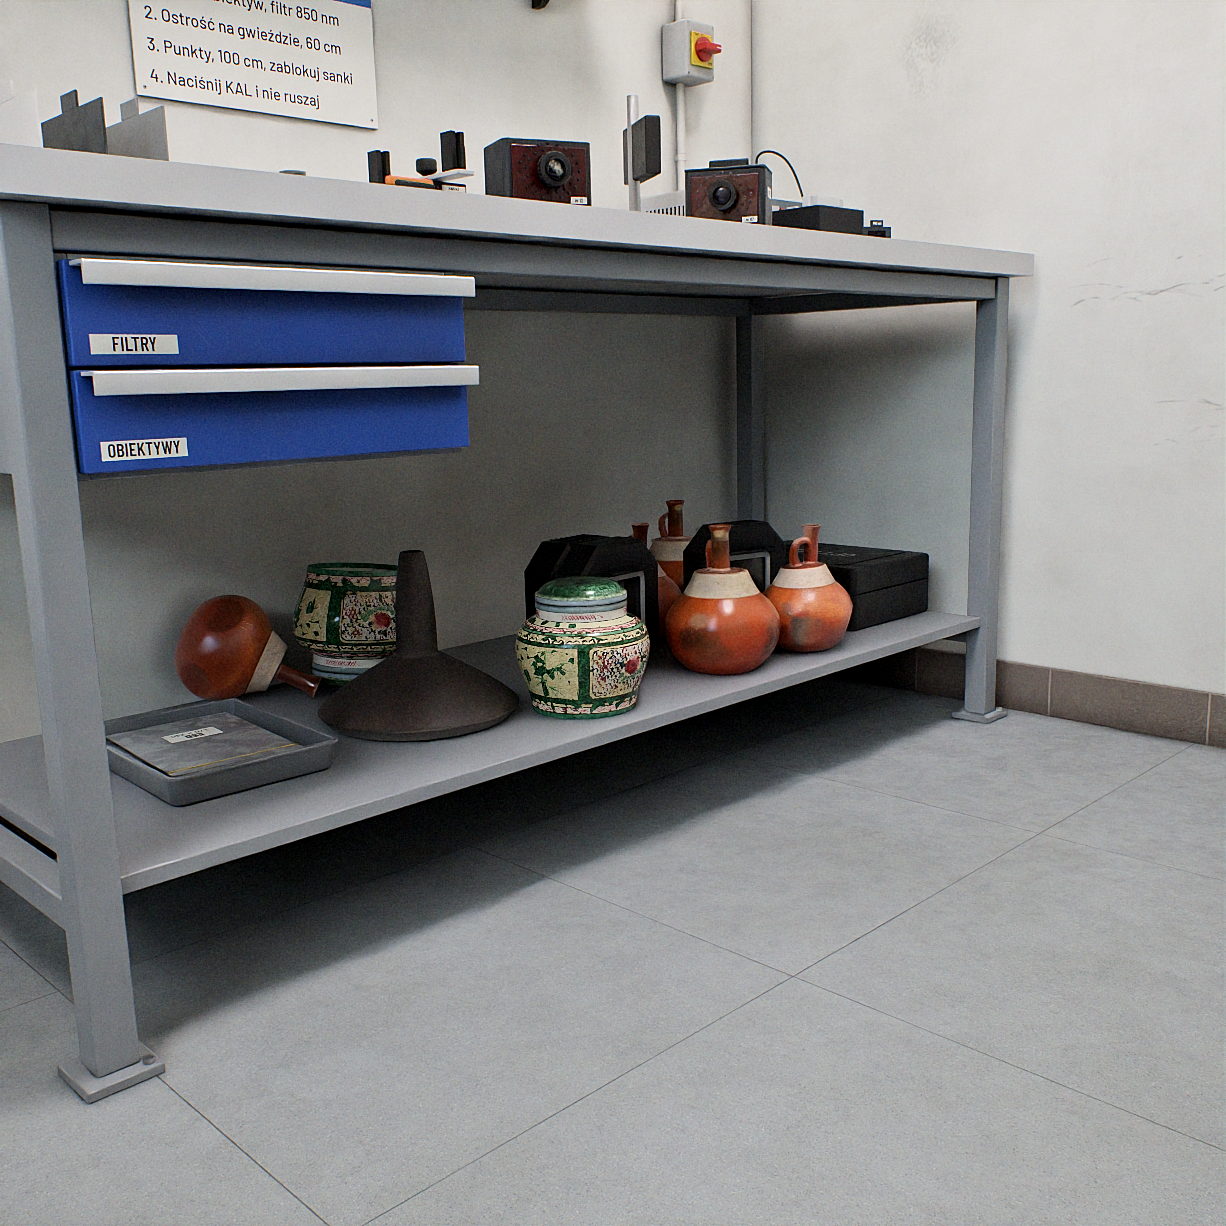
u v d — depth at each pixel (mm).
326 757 1553
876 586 2339
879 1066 1240
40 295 1106
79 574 1159
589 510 2552
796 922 1570
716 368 2779
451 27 2176
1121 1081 1203
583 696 1749
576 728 1719
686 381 2714
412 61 2129
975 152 2401
